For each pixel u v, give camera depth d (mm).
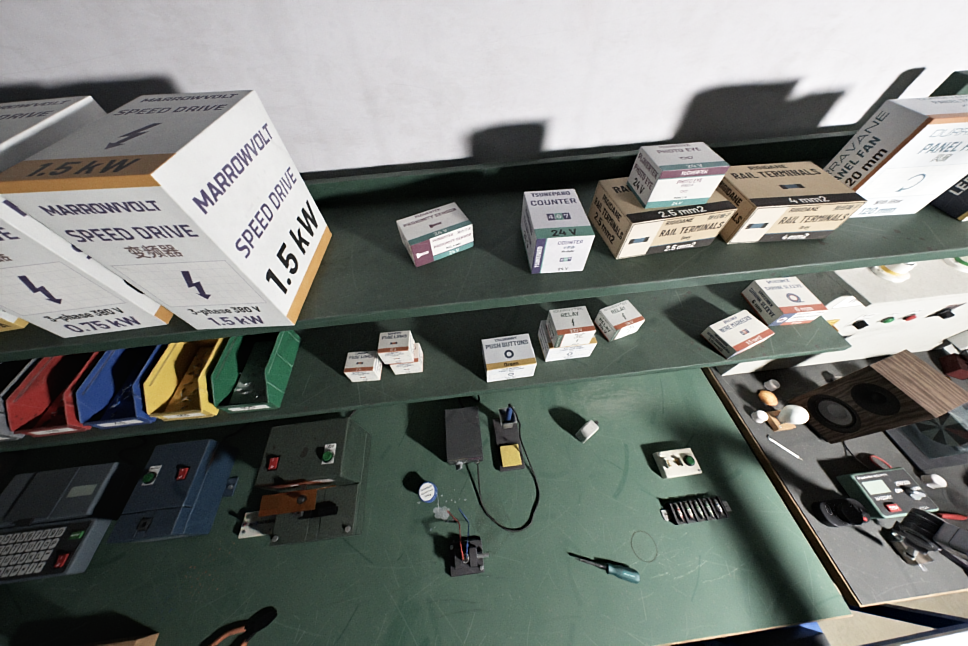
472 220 468
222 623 735
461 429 909
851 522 811
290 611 744
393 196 508
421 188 502
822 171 410
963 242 401
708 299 730
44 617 753
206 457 860
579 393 1056
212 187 253
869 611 950
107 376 607
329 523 794
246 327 361
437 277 396
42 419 586
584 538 811
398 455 953
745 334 628
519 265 404
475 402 1049
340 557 804
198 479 829
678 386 1059
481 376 628
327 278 402
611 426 984
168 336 358
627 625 709
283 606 750
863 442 974
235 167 278
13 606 768
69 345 351
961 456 930
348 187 487
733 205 371
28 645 724
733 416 1063
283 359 627
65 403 557
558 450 946
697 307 717
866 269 751
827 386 924
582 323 570
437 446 966
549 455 938
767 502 845
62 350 357
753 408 1052
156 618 745
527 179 511
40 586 790
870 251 397
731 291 743
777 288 680
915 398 762
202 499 834
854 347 1042
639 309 719
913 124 349
